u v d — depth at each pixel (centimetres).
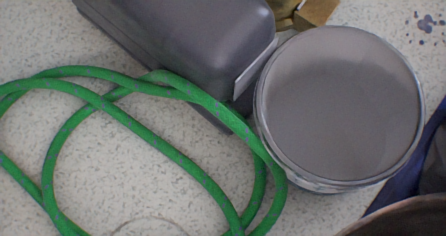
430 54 51.5
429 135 49.0
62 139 47.5
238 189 47.4
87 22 51.7
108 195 47.0
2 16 51.8
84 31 51.4
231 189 47.4
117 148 48.2
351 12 52.6
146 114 49.2
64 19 51.8
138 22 41.8
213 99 41.9
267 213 45.3
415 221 38.6
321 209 47.0
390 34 52.0
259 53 41.6
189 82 42.8
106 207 46.7
